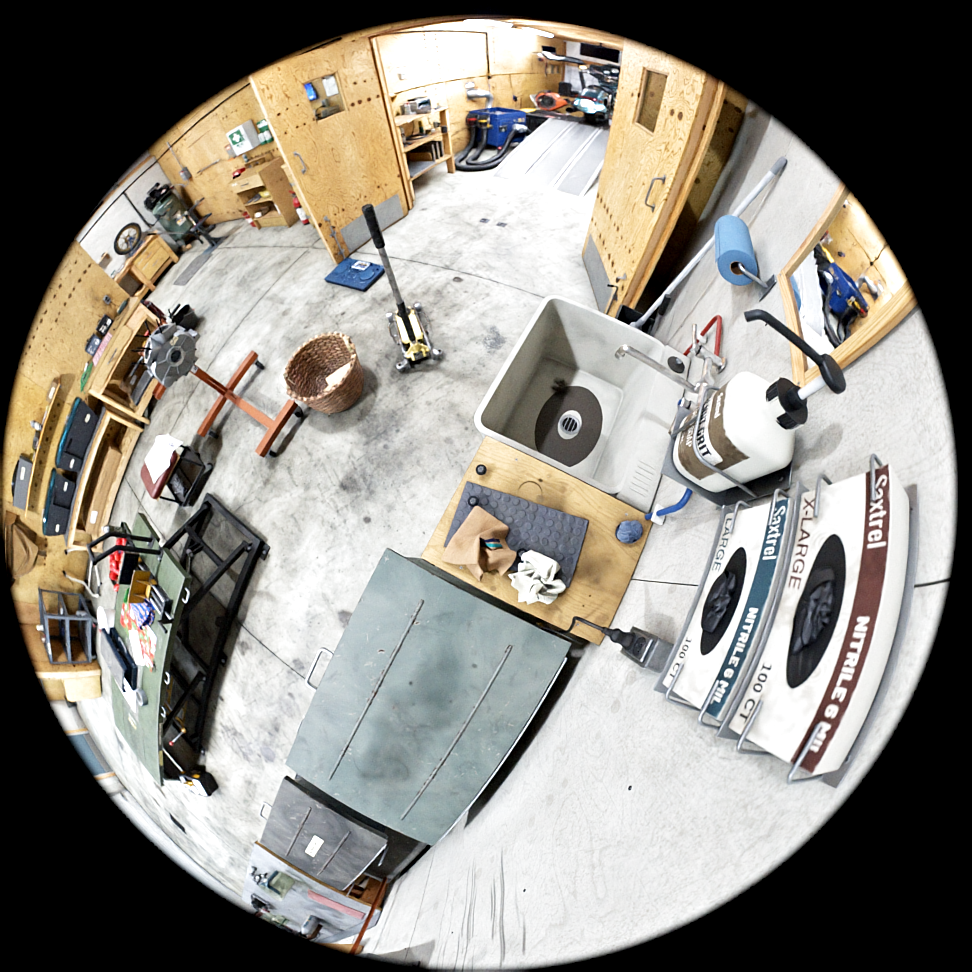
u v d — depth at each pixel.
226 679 1.494
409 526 1.677
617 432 1.070
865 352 0.166
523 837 0.397
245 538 1.701
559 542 0.740
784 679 0.147
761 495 0.359
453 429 1.787
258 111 0.891
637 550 0.730
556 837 0.328
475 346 1.910
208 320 2.215
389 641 0.702
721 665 0.231
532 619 0.871
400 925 0.284
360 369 1.725
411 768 0.622
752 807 0.114
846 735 0.062
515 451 0.798
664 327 1.500
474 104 2.115
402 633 0.706
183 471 1.742
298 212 2.260
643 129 0.706
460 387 1.846
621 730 0.412
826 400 0.254
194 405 1.971
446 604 0.718
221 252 2.573
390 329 1.978
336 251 2.074
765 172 0.354
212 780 1.242
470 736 0.641
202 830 1.028
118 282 1.876
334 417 1.845
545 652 0.683
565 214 2.259
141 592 1.016
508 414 1.175
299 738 0.641
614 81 1.652
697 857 0.112
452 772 0.617
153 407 2.031
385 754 0.633
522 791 0.550
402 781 0.612
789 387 0.264
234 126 0.988
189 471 1.737
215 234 2.800
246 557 1.674
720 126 0.512
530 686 0.666
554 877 0.238
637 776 0.301
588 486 0.771
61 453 1.043
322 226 1.779
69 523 1.242
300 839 0.534
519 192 2.380
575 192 2.360
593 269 1.889
